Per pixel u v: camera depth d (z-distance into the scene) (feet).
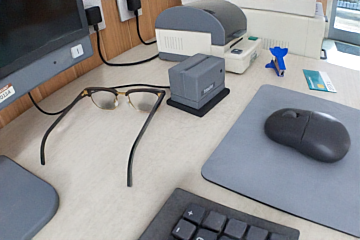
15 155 0.940
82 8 0.840
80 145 0.968
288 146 0.828
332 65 1.431
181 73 0.998
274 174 0.730
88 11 1.403
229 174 0.756
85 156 0.908
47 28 0.739
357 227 0.506
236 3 1.838
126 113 1.142
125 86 1.373
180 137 0.956
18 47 0.660
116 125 1.066
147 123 0.870
